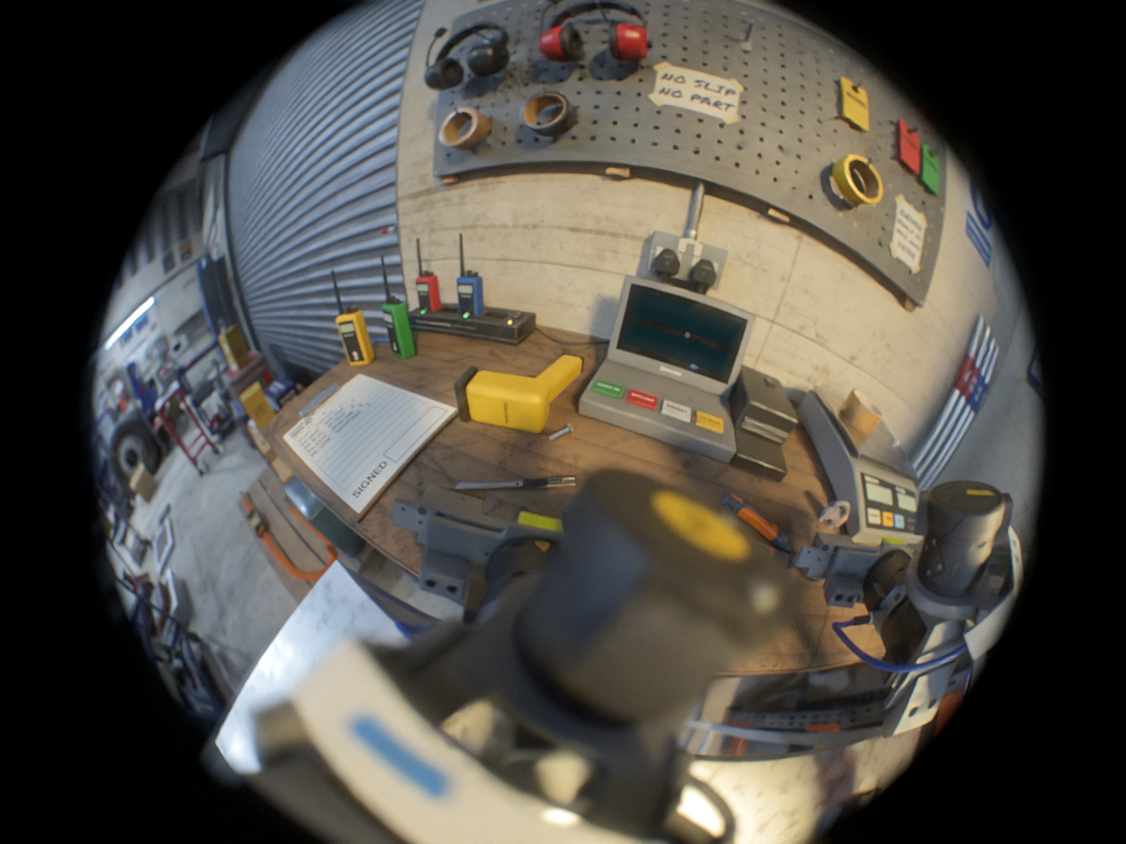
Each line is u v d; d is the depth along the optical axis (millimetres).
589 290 568
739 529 67
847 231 226
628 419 376
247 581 616
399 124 319
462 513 164
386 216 612
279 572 662
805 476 353
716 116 198
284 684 81
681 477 339
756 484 336
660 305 405
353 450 313
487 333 555
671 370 444
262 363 936
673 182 353
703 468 353
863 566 120
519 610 69
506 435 369
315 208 595
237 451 1184
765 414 341
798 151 175
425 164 415
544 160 355
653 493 66
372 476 288
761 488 331
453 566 146
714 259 397
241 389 813
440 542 151
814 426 400
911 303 215
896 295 247
